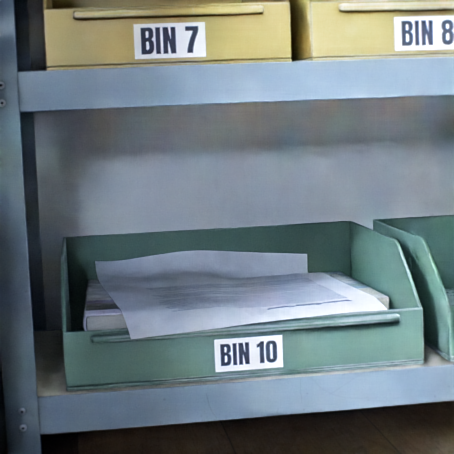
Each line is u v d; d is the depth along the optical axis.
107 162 1.457
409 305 1.216
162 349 1.139
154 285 1.330
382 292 1.325
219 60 1.116
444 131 1.522
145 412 1.127
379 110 1.505
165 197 1.474
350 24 1.131
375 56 1.139
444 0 1.144
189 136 1.470
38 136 1.440
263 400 1.144
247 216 1.493
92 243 1.422
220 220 1.488
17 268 1.087
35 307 1.441
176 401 1.130
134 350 1.135
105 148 1.454
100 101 1.085
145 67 1.088
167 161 1.469
